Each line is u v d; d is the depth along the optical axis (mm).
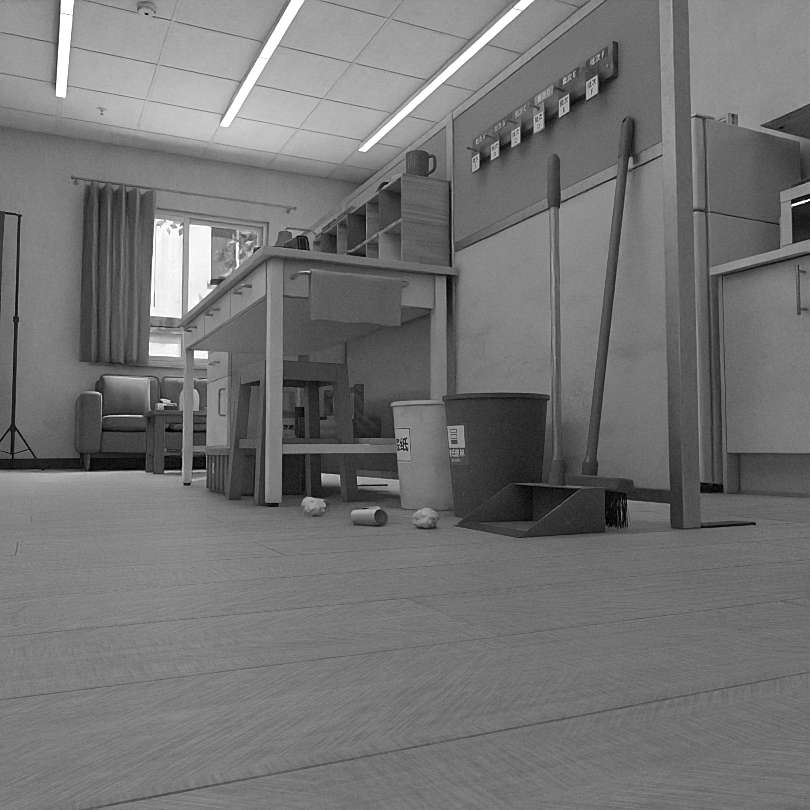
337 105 5902
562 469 1648
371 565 1119
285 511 2071
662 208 1701
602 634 705
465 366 2468
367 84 5562
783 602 849
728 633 708
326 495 2763
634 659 621
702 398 2886
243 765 415
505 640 683
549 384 2061
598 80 1849
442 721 481
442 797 377
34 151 6376
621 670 591
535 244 2135
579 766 413
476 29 4832
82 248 6430
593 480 1634
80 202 6510
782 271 2658
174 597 882
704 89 3718
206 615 787
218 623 751
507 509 1745
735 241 3007
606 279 1736
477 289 2412
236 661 617
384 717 489
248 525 1699
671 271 1660
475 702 517
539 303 2111
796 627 731
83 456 6315
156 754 430
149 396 6296
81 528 1640
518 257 2209
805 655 633
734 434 2824
